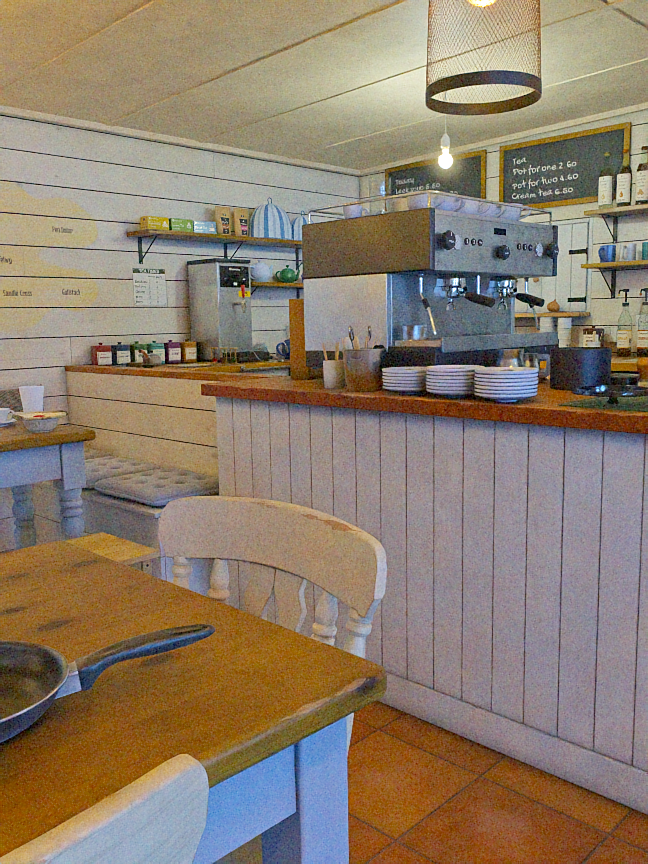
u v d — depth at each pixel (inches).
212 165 182.69
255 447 103.17
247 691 31.44
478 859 65.19
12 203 150.19
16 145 149.78
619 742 71.95
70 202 158.54
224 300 174.04
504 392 74.90
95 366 154.83
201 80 136.67
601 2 110.06
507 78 76.54
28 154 151.59
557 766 76.28
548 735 76.74
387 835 68.50
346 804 34.33
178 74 133.12
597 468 70.34
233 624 38.41
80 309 162.13
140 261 171.00
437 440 82.37
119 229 166.91
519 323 189.15
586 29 120.38
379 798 73.71
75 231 159.84
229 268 174.05
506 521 77.63
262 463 102.56
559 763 76.08
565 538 73.35
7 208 149.56
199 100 147.99
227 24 112.85
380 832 68.92
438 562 84.16
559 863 64.52
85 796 24.67
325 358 95.11
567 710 75.32
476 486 79.62
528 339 102.58
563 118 171.48
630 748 71.26
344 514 93.17
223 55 125.09
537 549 75.56
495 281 103.41
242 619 39.03
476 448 79.09
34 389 113.93
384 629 90.82
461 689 84.06
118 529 118.66
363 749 82.15
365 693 32.42
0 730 26.71
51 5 104.19
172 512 49.35
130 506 114.63
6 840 22.64
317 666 33.58
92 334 164.56
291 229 191.97
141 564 93.13
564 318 175.54
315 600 98.49
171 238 173.96
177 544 49.13
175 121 161.43
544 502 74.44
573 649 74.12
